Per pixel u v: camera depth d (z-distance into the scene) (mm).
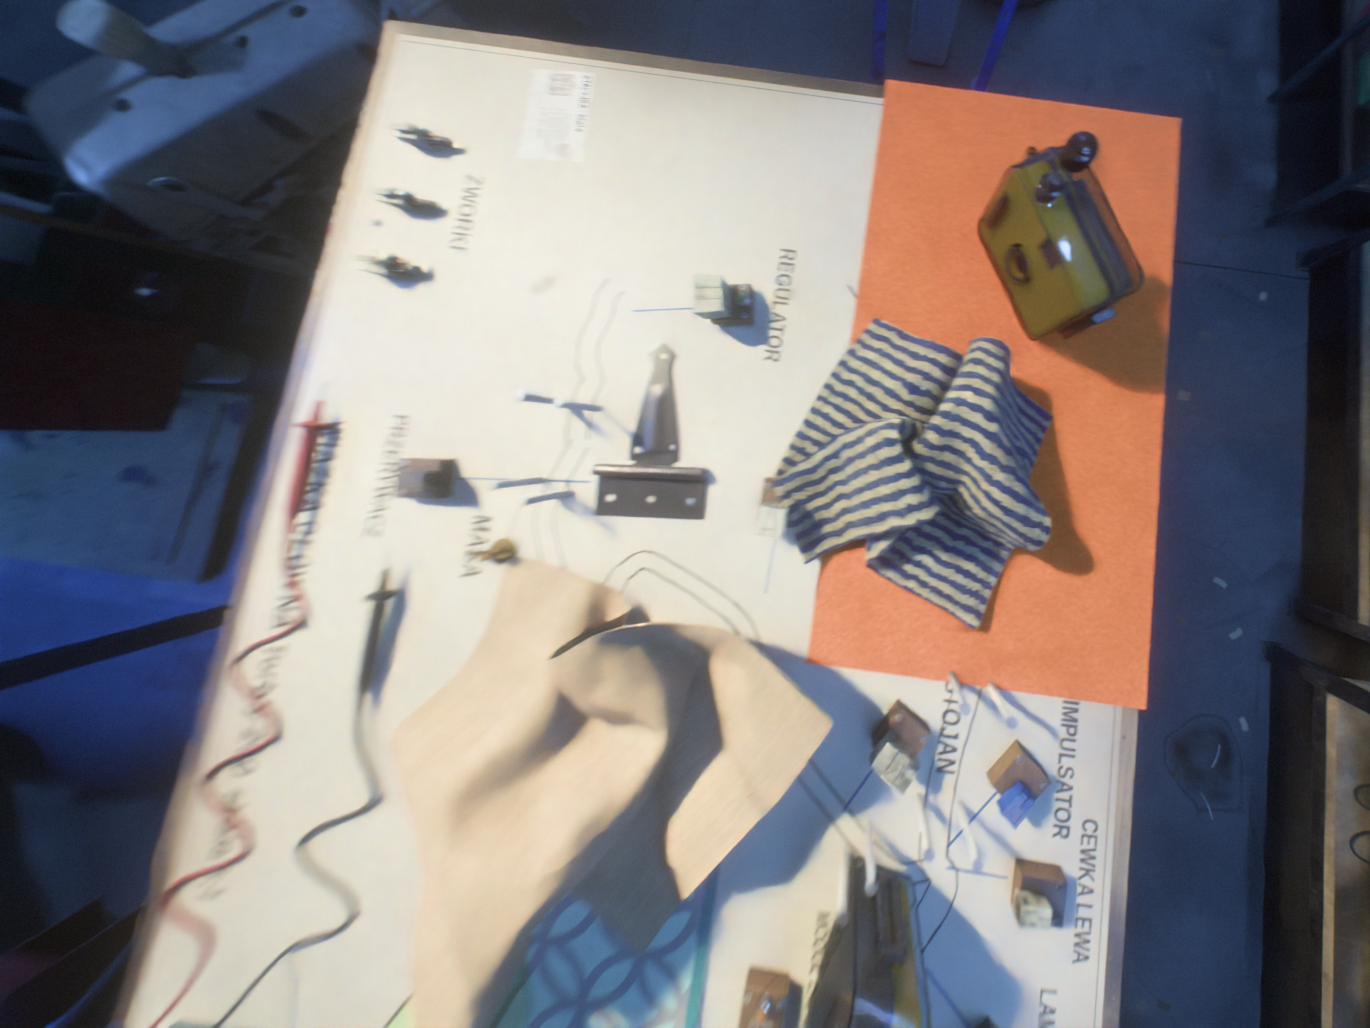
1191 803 1022
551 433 302
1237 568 1079
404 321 309
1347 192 1187
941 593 285
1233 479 1102
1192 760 1030
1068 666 287
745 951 270
